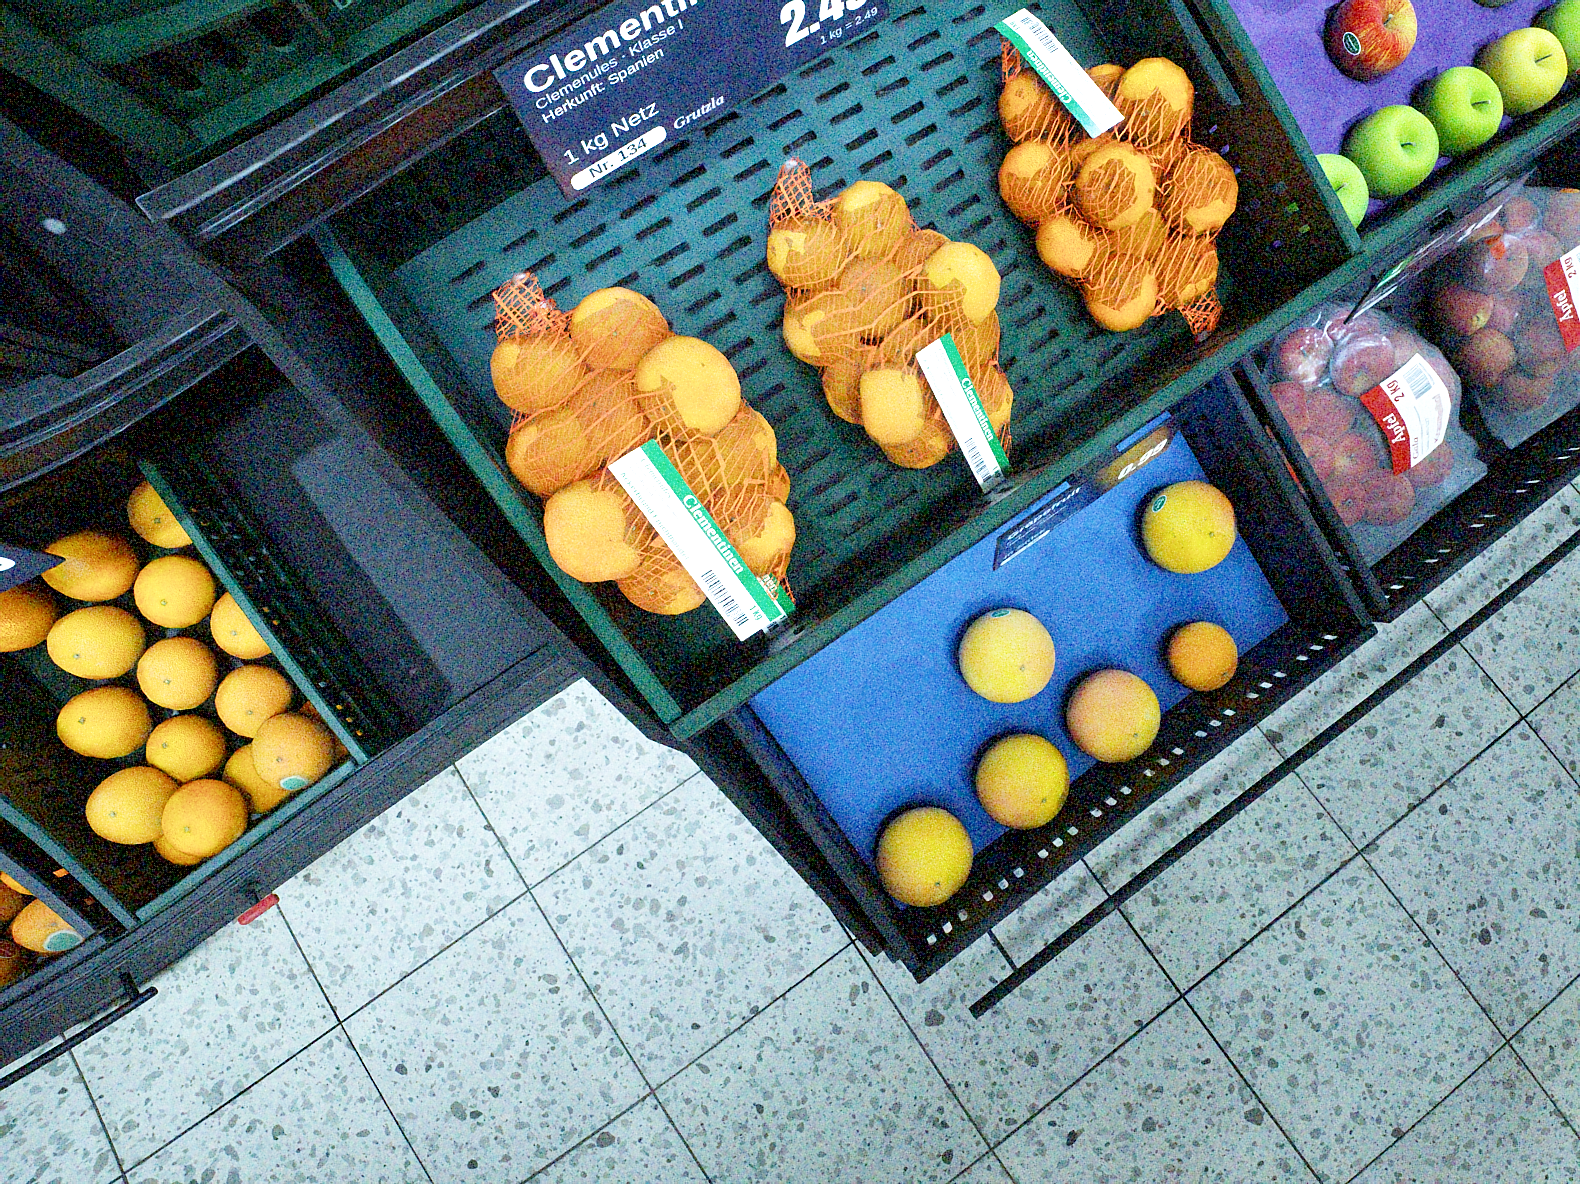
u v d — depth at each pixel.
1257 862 1.297
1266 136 0.725
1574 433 1.176
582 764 1.323
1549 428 1.237
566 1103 1.220
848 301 0.749
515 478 0.636
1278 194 0.757
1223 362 0.706
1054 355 0.839
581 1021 1.244
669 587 0.617
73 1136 1.204
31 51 0.331
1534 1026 1.248
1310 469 1.018
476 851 1.294
